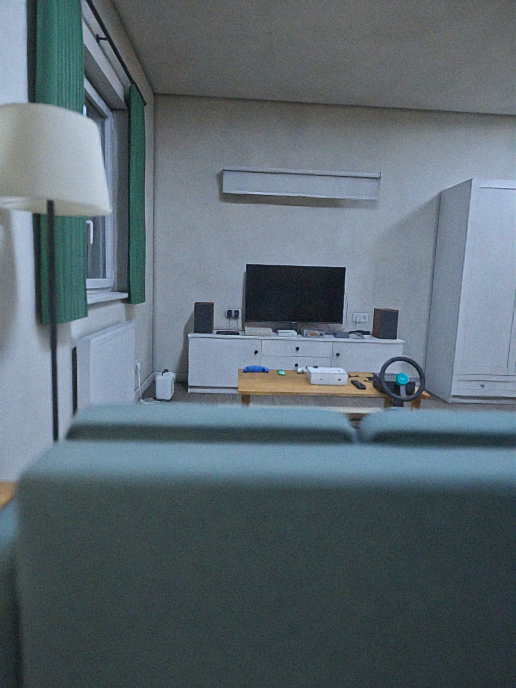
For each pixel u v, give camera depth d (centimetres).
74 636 68.1
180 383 440.6
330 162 426.9
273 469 68.7
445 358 415.2
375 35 300.2
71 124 131.5
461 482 69.1
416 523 68.1
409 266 444.1
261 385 256.0
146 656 69.1
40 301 186.5
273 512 66.9
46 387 195.2
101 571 66.7
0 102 150.9
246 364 403.6
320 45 315.7
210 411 82.0
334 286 427.4
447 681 72.2
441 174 433.4
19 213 166.3
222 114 416.3
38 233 182.6
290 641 69.8
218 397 394.8
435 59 329.0
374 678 71.3
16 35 160.0
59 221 179.4
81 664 68.8
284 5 271.2
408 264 443.8
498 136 431.0
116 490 65.7
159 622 68.3
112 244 326.3
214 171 422.9
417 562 68.7
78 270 202.4
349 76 361.5
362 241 438.5
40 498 65.3
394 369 410.8
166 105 412.9
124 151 322.4
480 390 403.4
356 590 69.0
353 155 427.0
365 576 68.7
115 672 69.2
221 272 436.1
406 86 375.7
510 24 281.7
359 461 72.4
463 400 408.5
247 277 422.4
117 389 276.1
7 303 159.7
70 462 67.9
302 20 286.1
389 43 309.5
